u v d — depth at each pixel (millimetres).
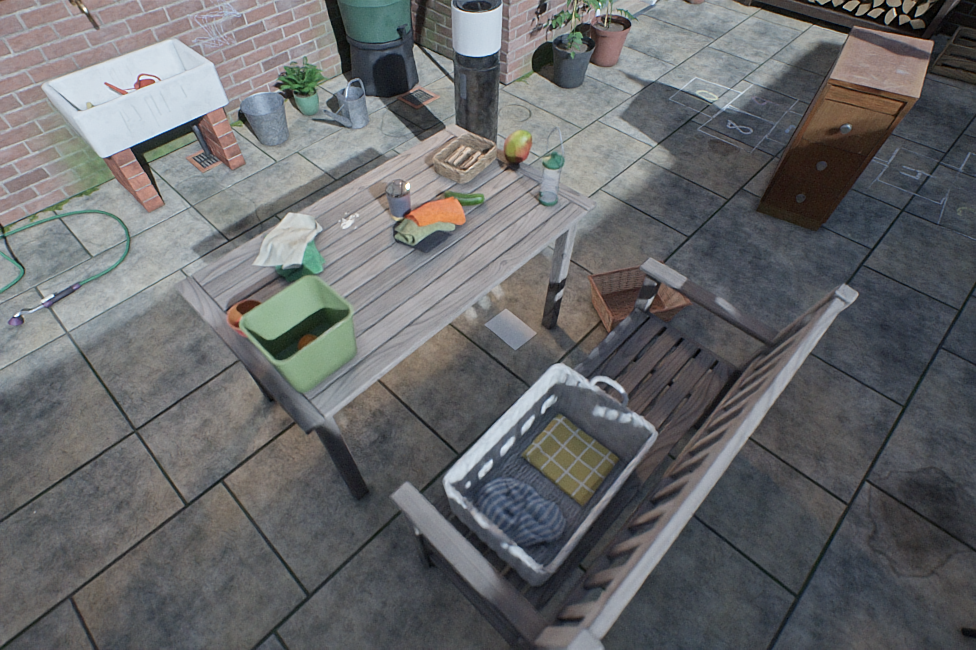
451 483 1371
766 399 1194
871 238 2790
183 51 2891
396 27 3385
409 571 1832
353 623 1737
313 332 1541
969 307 2501
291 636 1716
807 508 1942
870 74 2313
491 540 1353
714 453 1145
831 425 2142
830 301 1376
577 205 1868
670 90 3714
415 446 2115
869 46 2464
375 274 1682
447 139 2124
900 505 1944
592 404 1550
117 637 1722
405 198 1751
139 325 2505
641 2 4583
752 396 1313
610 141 3350
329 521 1939
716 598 1766
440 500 1536
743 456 2068
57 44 2654
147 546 1893
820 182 2635
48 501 1999
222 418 2201
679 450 2088
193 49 3105
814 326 1316
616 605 947
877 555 1841
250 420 2194
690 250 2755
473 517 1330
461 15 2329
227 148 3115
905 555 1840
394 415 2200
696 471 1157
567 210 1853
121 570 1846
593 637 910
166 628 1735
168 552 1880
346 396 1416
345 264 1710
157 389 2290
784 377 1229
